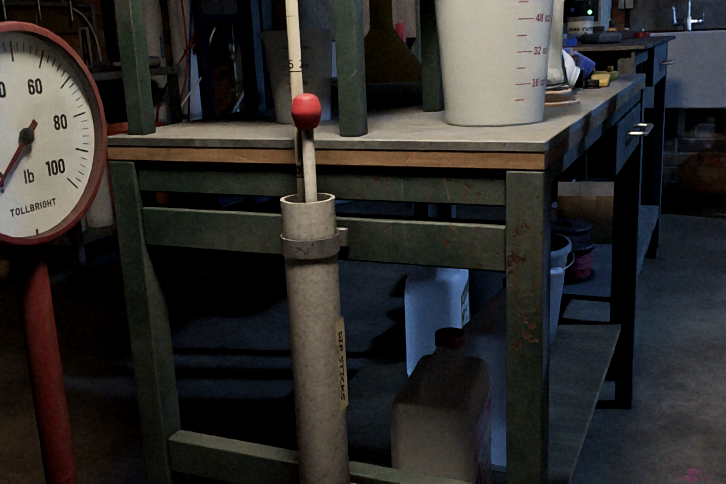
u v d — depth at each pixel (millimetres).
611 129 1395
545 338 859
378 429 1464
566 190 2731
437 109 1143
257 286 3096
